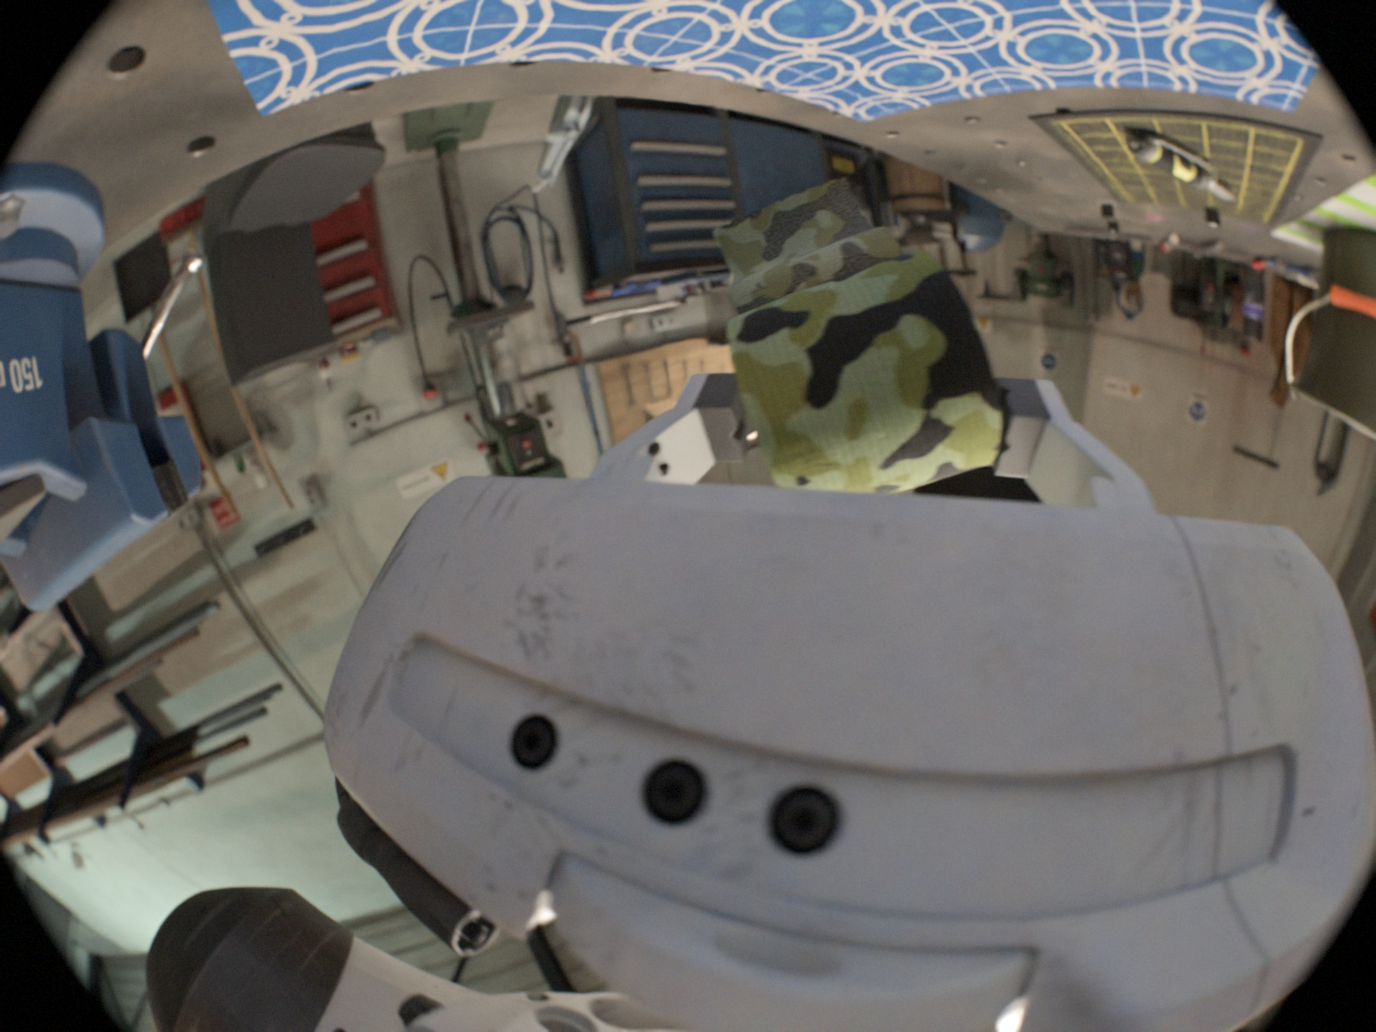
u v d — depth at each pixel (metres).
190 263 0.125
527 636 0.059
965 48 0.137
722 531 0.061
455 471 1.949
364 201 0.978
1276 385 0.793
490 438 1.727
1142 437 1.830
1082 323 1.944
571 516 0.072
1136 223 0.443
